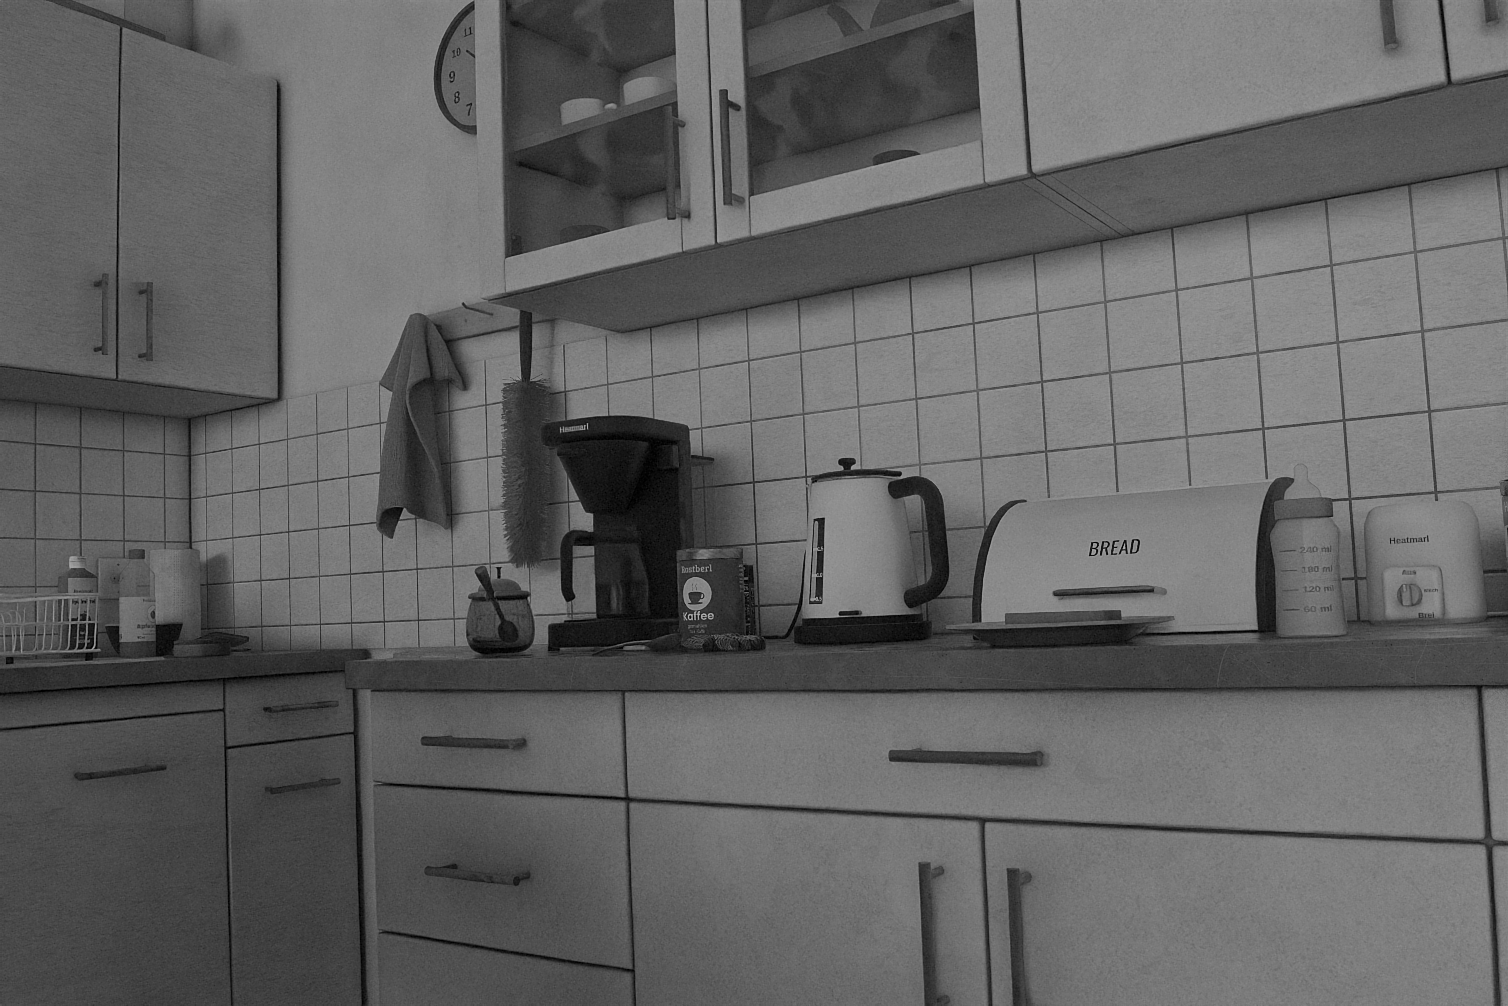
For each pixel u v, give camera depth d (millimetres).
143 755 2281
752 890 1445
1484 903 1050
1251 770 1158
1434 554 1371
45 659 2576
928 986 1280
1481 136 1453
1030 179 1562
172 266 2652
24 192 2403
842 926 1381
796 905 1413
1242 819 1160
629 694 1552
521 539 2296
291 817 2523
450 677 1662
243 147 2813
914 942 1334
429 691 1741
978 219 1719
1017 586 1557
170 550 2791
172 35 3076
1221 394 1744
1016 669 1243
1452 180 1595
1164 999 1191
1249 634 1333
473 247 2551
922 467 1987
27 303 2395
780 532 2123
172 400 2791
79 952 2154
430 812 1731
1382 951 1091
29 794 2108
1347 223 1662
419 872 1738
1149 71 1465
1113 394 1827
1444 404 1592
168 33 3068
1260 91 1397
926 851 1331
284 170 2895
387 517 2476
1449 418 1588
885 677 1320
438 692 1731
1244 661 1127
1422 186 1614
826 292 2088
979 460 1935
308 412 2799
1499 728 1050
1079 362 1856
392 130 2699
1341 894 1111
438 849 1720
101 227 2528
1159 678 1167
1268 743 1151
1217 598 1421
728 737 1471
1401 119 1394
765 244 1799
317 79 2845
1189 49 1441
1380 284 1638
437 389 2579
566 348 2395
